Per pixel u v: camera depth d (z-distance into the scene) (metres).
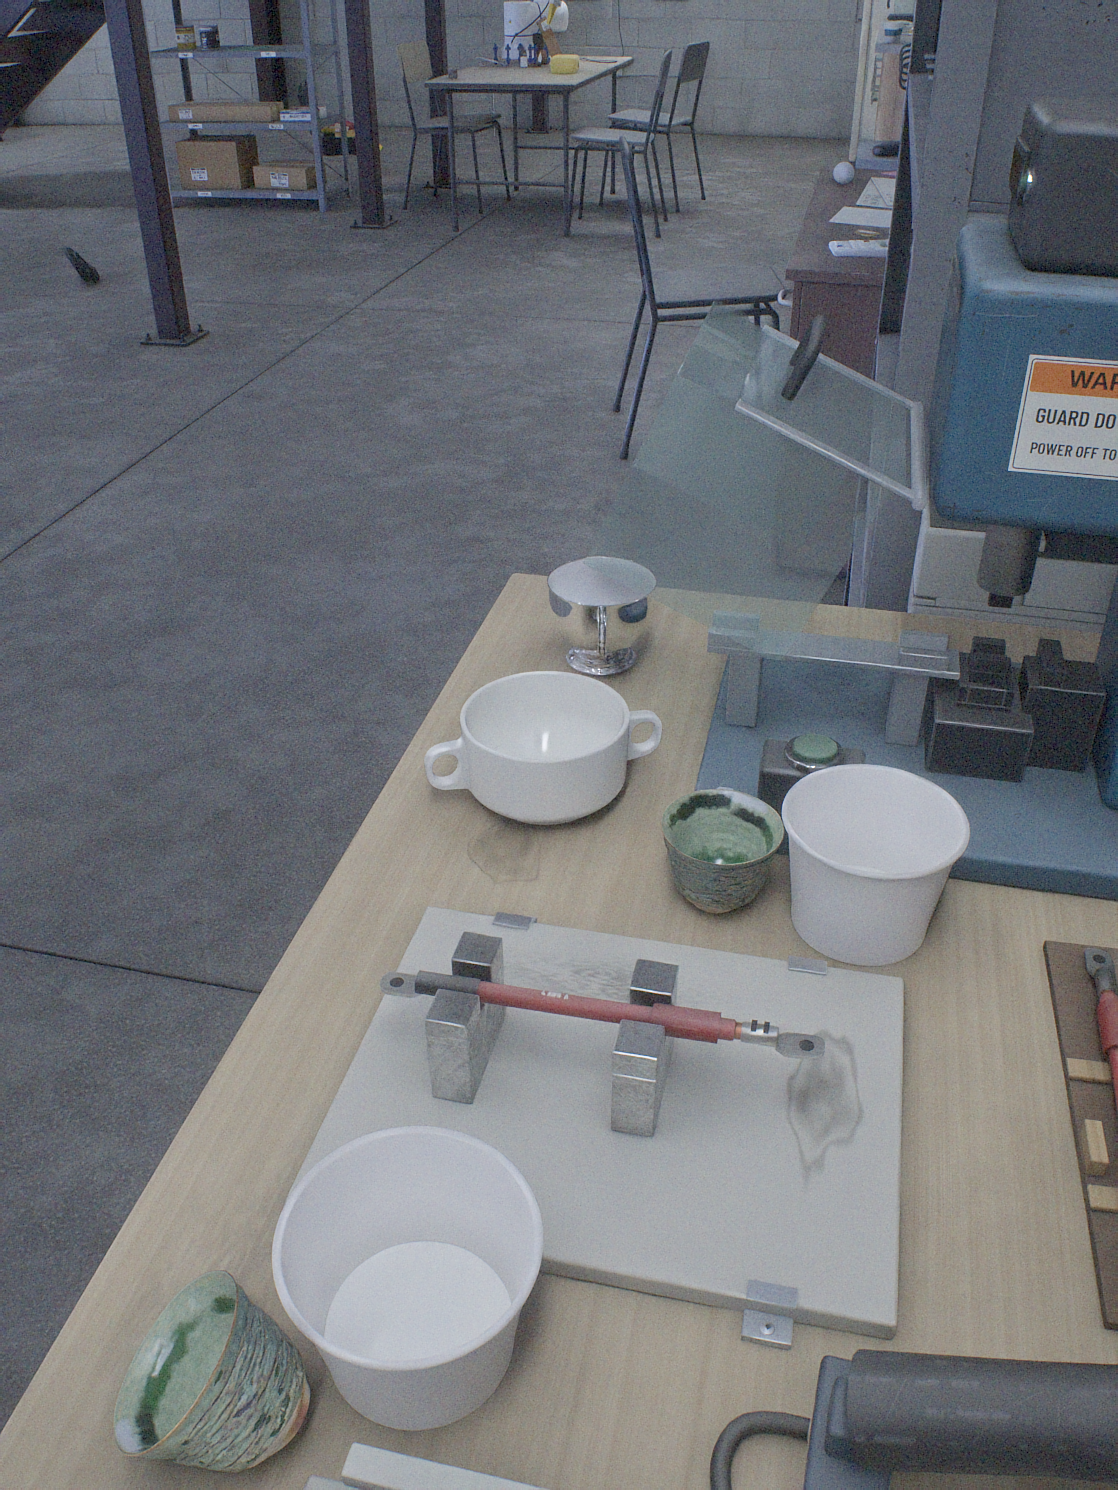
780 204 7.136
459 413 4.101
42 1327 1.437
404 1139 0.485
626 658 0.929
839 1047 0.604
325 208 7.025
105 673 2.707
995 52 0.912
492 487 3.566
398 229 6.593
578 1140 0.559
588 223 6.682
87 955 1.969
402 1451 0.454
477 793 0.766
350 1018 0.638
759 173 8.039
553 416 4.069
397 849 0.753
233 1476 0.446
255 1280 0.513
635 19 9.239
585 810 0.755
